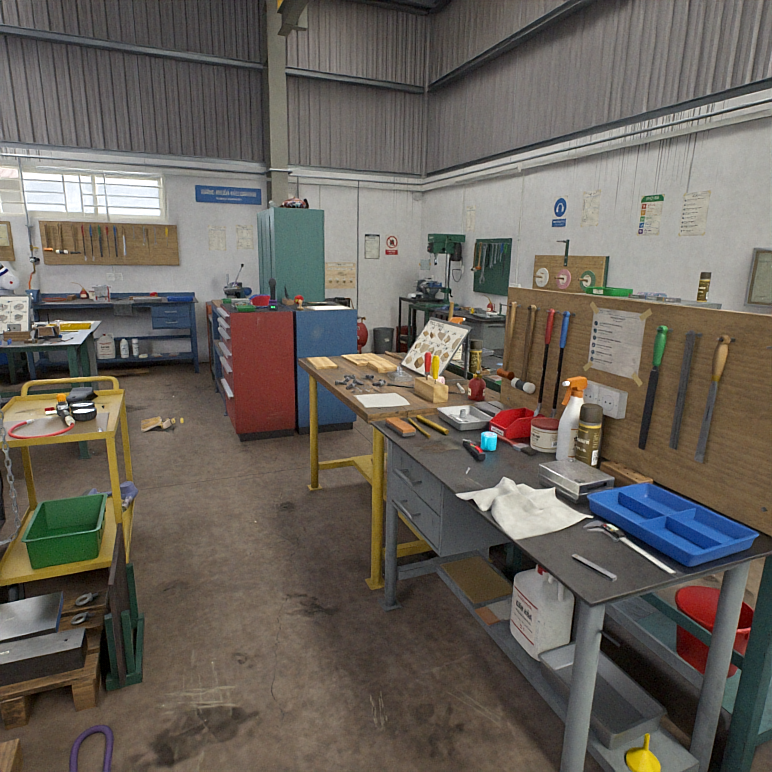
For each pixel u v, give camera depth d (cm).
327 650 199.7
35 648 169.2
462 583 214.3
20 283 607.3
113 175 624.4
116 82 611.2
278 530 284.5
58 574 215.1
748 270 346.4
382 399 234.2
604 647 204.0
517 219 565.0
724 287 362.0
